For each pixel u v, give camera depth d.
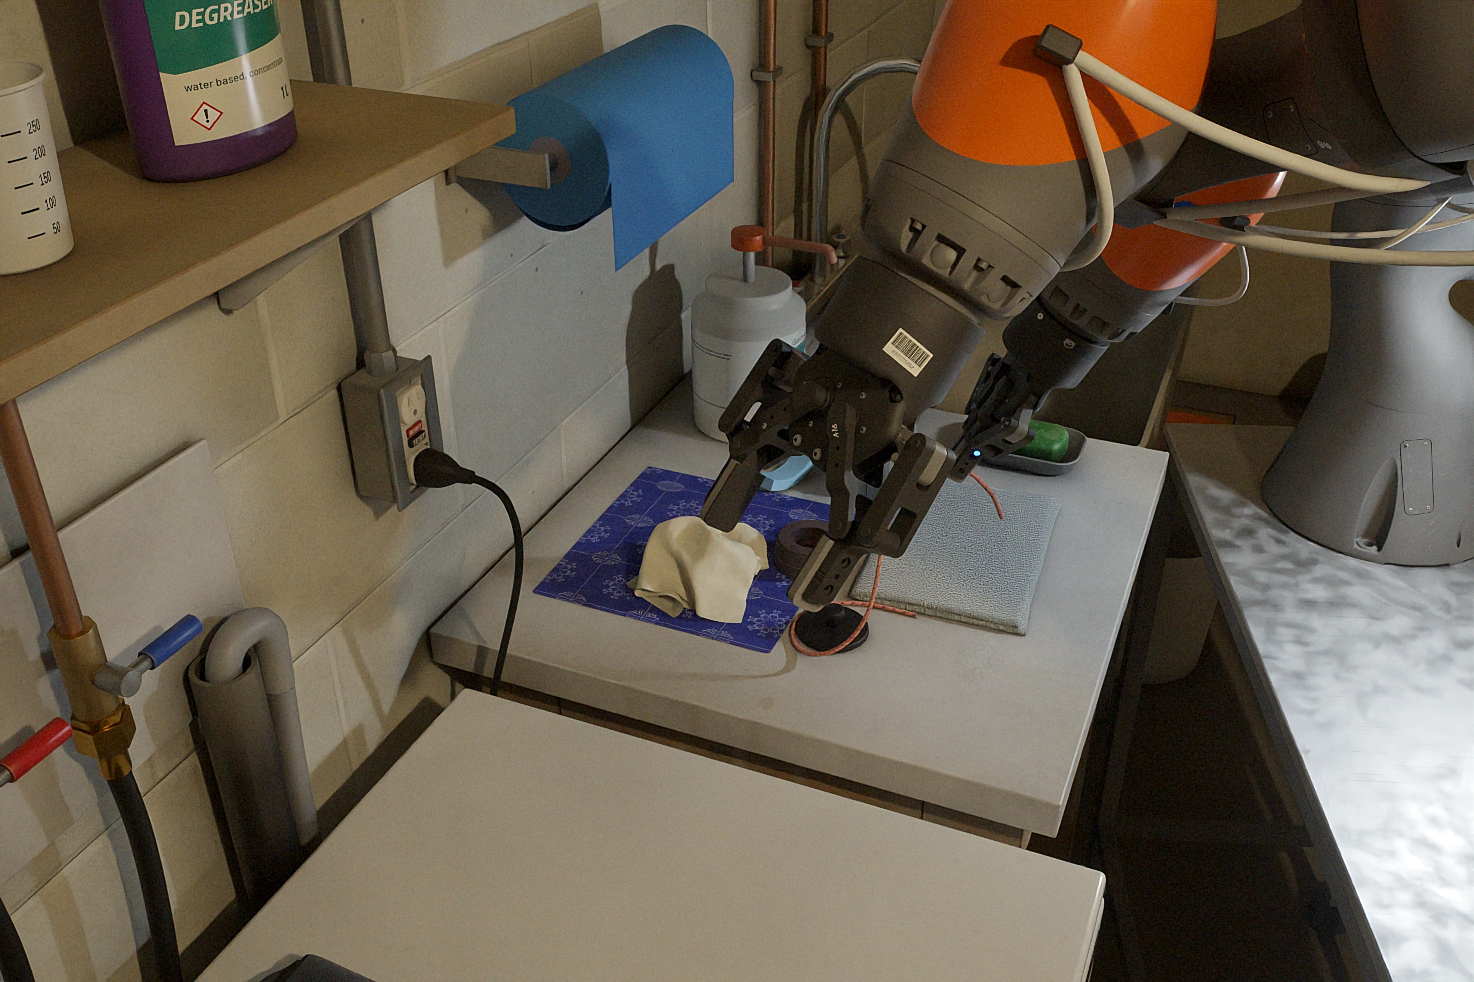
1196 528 1.531
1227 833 1.998
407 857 1.052
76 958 0.961
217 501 0.984
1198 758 2.424
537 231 1.349
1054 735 1.168
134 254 0.664
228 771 1.004
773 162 1.838
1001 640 1.281
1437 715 1.217
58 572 0.809
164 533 0.941
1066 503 1.489
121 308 0.616
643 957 0.970
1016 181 0.626
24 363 0.573
